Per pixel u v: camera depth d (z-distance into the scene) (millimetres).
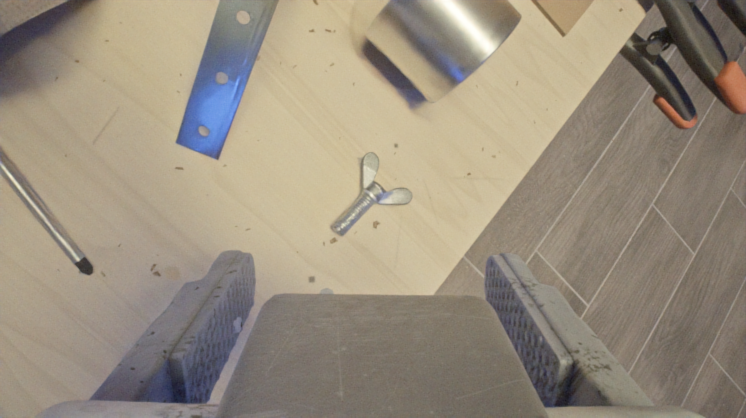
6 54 223
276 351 50
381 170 281
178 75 249
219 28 210
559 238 956
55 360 217
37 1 188
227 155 253
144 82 243
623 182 1030
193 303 127
